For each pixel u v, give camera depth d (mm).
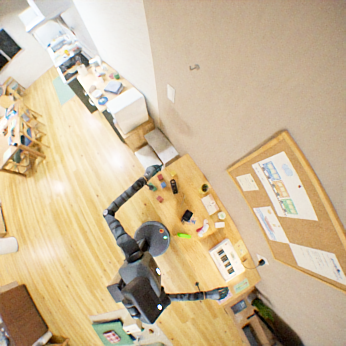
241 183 595
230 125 476
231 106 406
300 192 260
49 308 1838
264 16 120
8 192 2615
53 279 1938
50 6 669
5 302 1426
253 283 763
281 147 278
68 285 1857
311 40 87
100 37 976
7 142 1906
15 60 2499
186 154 1137
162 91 837
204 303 1363
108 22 650
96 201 2020
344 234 141
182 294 710
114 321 1523
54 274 1952
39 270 2037
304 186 240
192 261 957
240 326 838
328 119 127
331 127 127
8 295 1563
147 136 1489
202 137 762
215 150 707
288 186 304
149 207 1830
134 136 1549
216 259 876
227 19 184
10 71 2664
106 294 1701
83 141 2290
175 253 1630
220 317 1236
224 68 317
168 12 298
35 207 2297
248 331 757
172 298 719
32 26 749
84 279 1822
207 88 460
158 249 1493
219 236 945
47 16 736
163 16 329
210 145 729
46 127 2642
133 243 659
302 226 279
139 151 1745
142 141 1752
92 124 2321
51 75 3189
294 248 336
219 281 858
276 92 213
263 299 813
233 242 903
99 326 1490
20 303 1650
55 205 2186
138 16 420
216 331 1182
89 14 734
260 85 245
